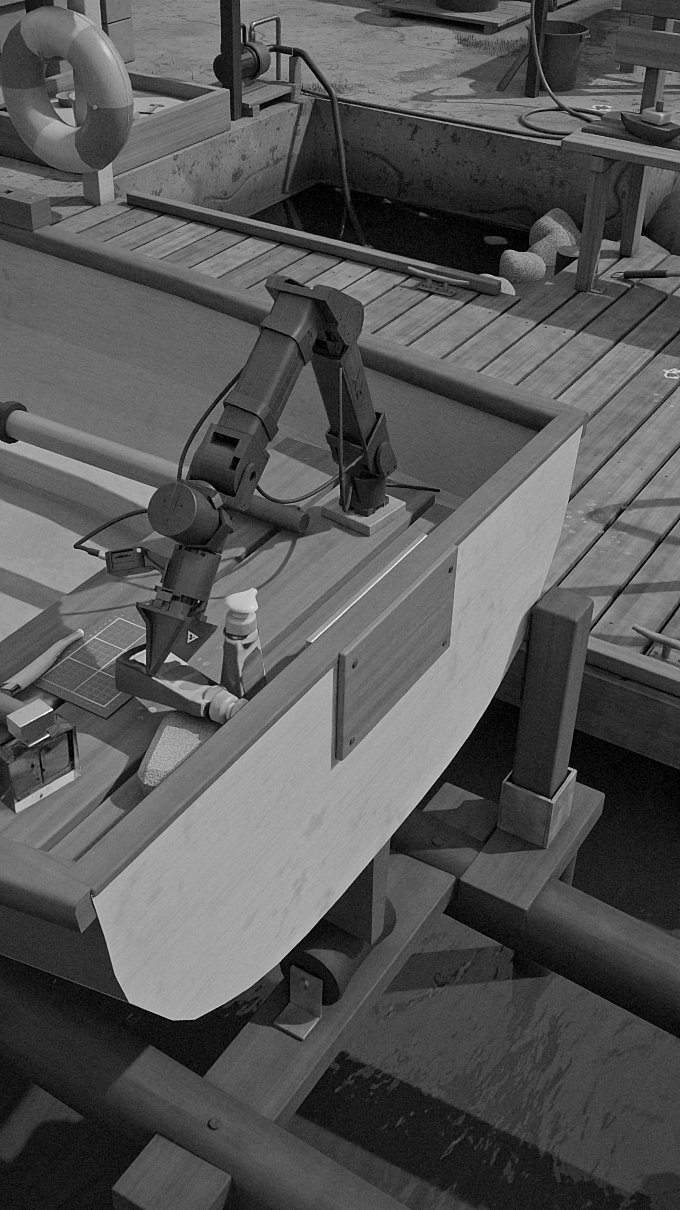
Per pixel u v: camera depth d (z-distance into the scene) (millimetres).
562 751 2088
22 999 1868
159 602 1507
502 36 6953
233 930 1445
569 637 1939
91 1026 1843
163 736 1518
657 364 3795
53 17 4297
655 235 5457
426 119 5704
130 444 2384
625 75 6370
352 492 1940
